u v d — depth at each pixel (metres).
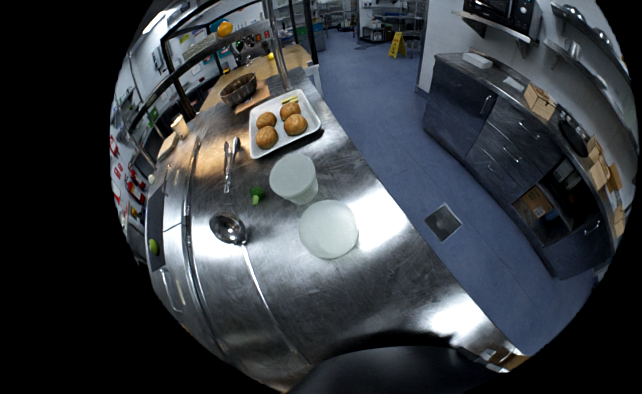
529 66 0.856
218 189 0.372
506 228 1.033
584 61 0.320
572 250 0.360
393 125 1.900
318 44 3.886
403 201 1.294
